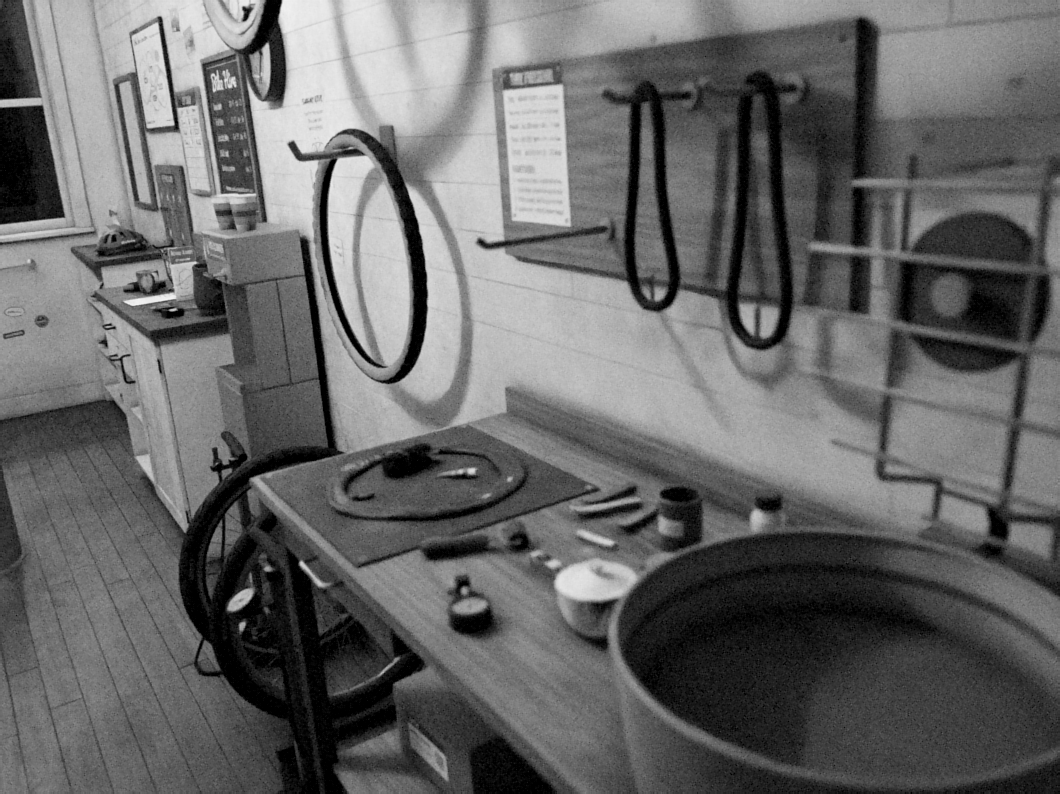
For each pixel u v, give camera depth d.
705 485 1.609
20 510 4.142
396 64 2.312
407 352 2.324
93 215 5.578
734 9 1.369
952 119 1.120
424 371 2.550
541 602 1.309
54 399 5.659
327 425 3.346
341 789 2.051
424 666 2.759
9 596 3.353
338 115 2.681
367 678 2.718
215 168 3.885
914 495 1.281
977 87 1.085
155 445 3.742
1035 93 1.030
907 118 1.170
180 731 2.530
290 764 2.348
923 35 1.128
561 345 1.950
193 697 2.680
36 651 2.976
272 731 2.506
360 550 1.496
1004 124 1.068
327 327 3.131
